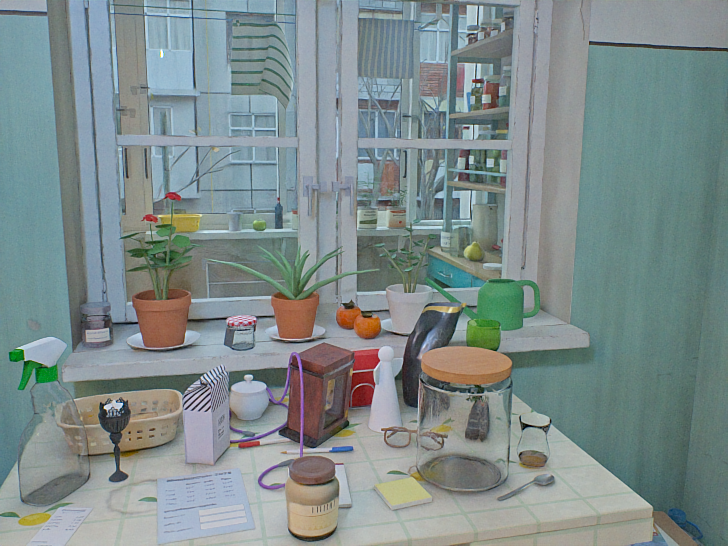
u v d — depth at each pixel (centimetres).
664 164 182.3
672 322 192.3
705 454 195.1
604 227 181.4
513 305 175.8
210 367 152.5
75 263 160.8
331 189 182.9
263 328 176.3
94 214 168.8
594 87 173.3
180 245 151.2
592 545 110.7
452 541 104.6
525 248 199.2
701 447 196.6
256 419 147.0
